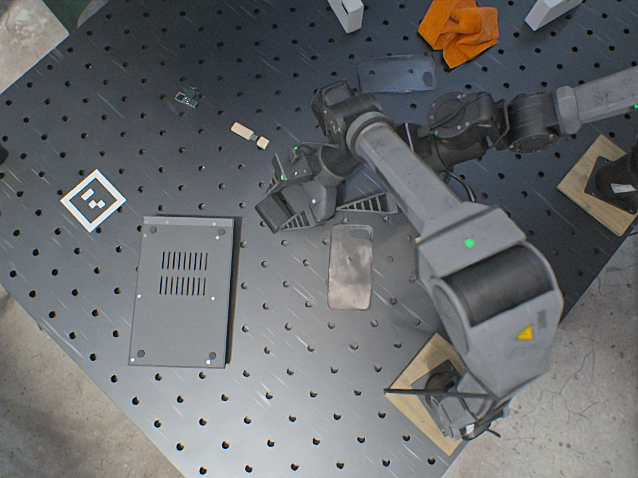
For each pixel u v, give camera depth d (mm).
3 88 1606
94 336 715
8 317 1432
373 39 832
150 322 691
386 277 737
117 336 727
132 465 1339
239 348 712
